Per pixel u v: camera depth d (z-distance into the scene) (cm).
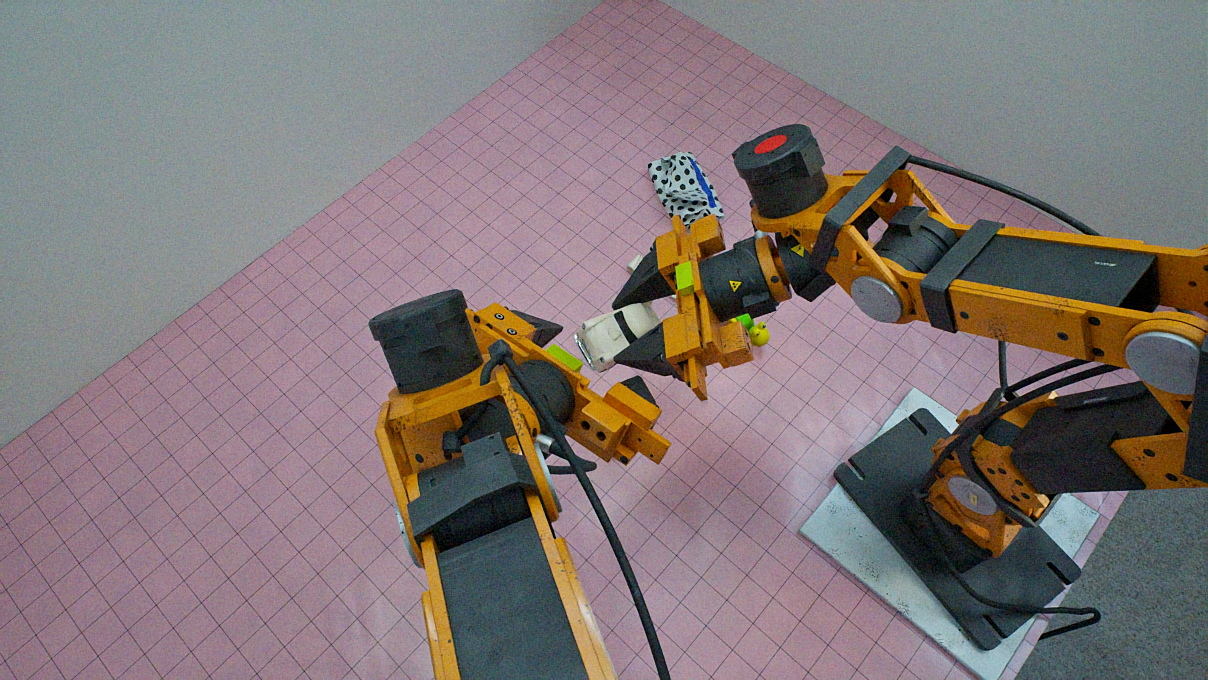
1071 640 140.0
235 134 82.6
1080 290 44.5
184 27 71.7
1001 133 91.3
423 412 42.8
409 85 97.4
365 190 100.3
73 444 83.8
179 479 81.5
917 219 54.1
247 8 75.3
